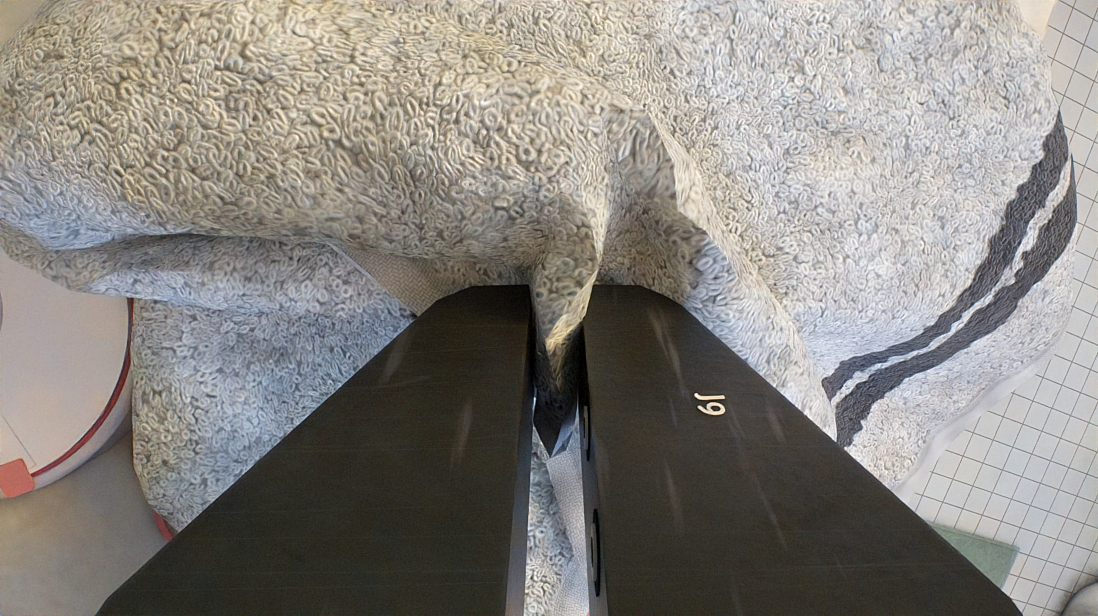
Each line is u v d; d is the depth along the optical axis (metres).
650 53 0.110
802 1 0.112
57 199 0.076
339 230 0.078
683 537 0.051
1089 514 1.191
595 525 0.057
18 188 0.077
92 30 0.071
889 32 0.114
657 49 0.110
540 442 0.120
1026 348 0.151
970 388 0.162
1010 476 1.156
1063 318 0.147
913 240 0.123
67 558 0.153
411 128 0.065
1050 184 0.125
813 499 0.055
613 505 0.055
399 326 0.126
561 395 0.085
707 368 0.074
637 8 0.108
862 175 0.119
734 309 0.085
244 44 0.067
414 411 0.067
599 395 0.069
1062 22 1.042
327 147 0.068
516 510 0.059
